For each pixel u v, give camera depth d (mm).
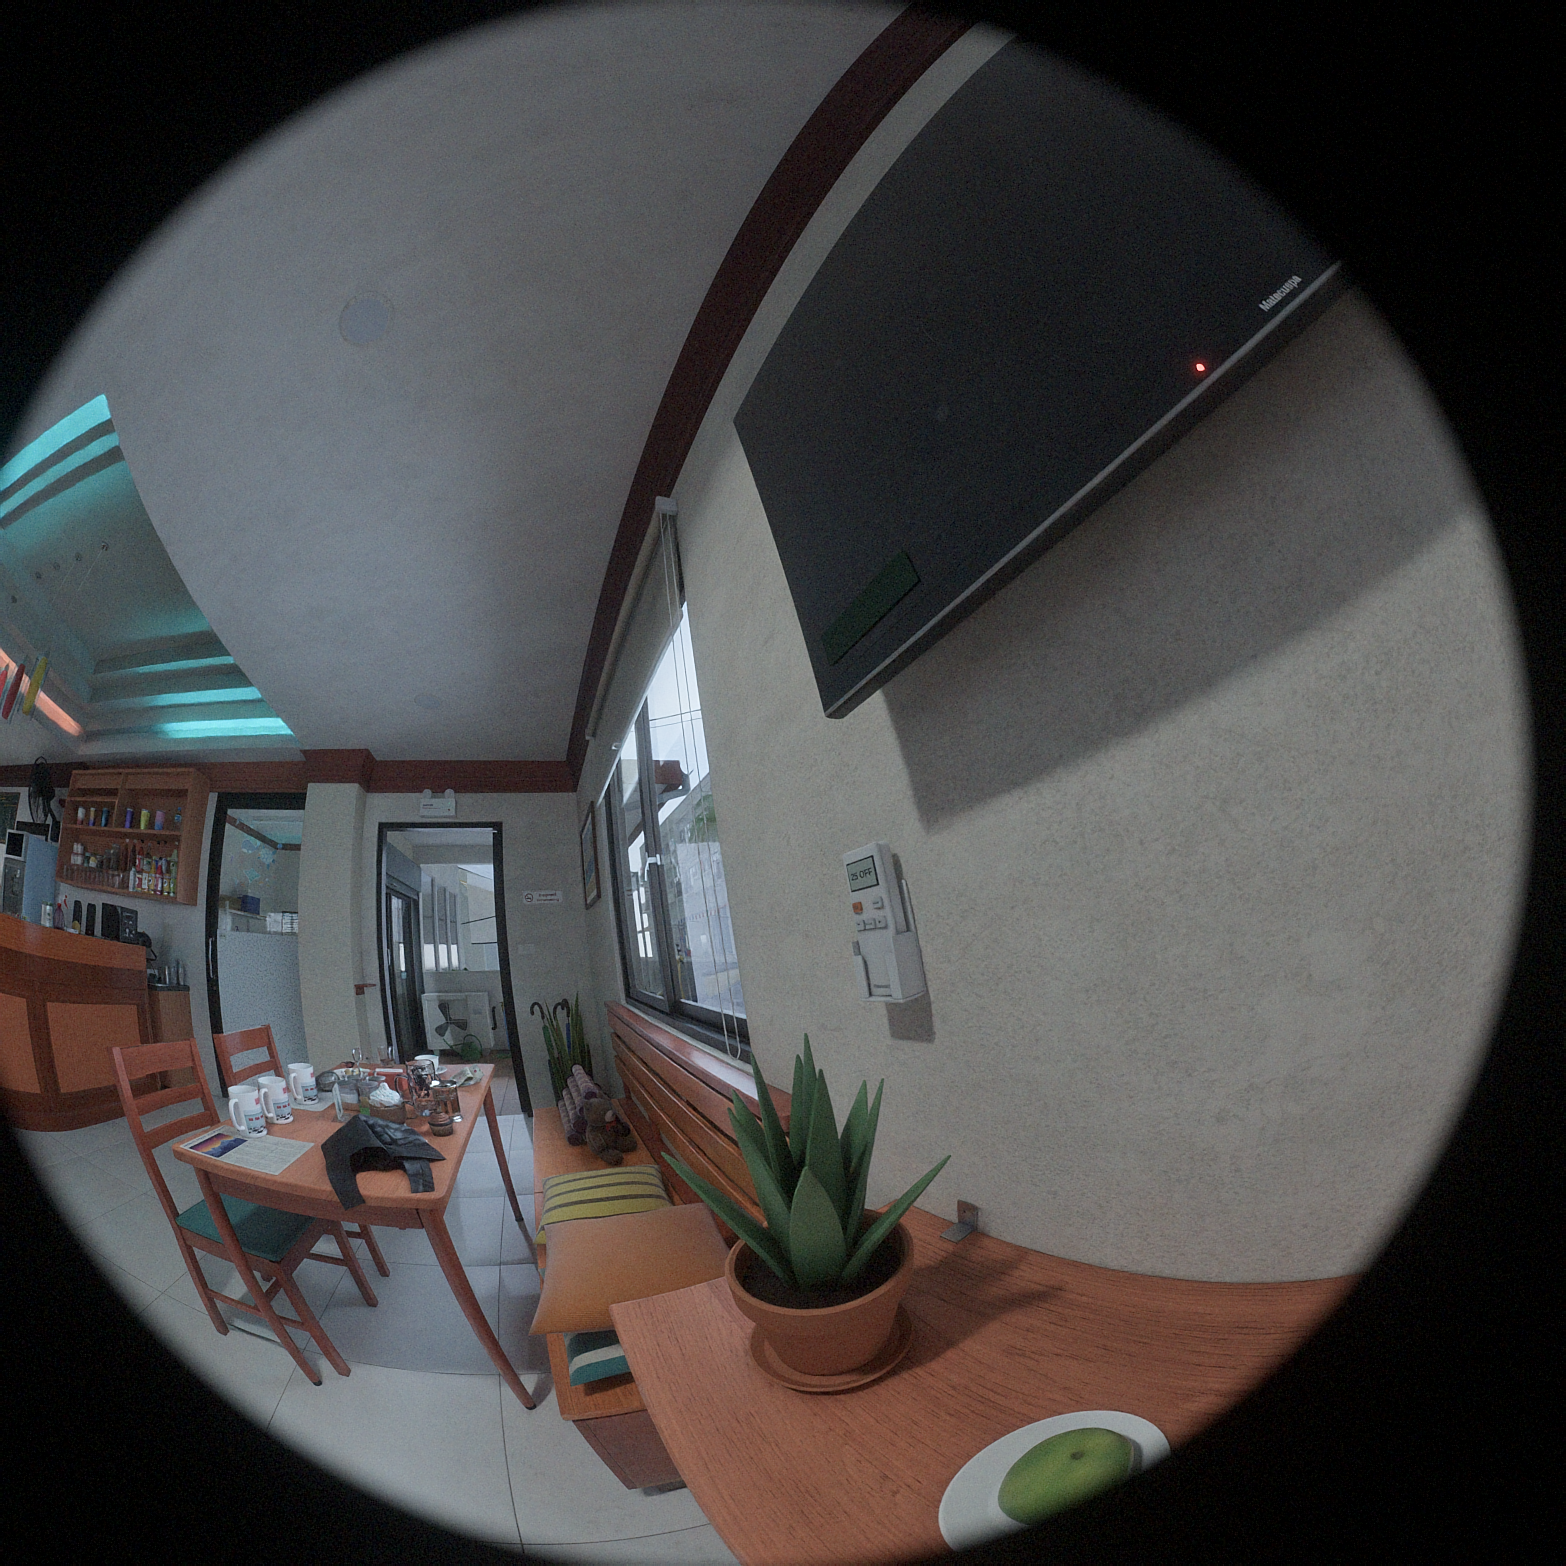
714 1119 741
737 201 459
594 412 1035
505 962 2787
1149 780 209
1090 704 247
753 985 706
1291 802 118
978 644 334
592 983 2956
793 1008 593
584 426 1074
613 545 1578
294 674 1661
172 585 1164
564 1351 309
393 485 1031
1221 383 69
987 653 327
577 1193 814
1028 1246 202
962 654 351
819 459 387
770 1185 195
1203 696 171
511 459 1113
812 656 418
